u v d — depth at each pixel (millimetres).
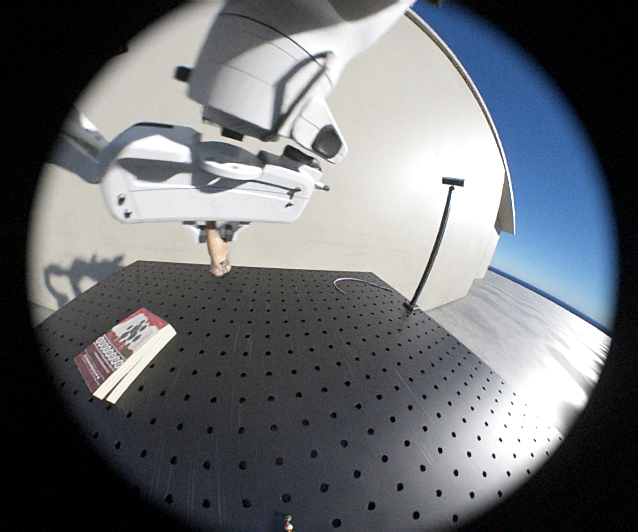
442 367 266
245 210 128
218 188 94
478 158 1066
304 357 281
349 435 139
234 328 306
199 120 368
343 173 728
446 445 95
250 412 149
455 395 185
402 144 744
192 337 237
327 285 631
